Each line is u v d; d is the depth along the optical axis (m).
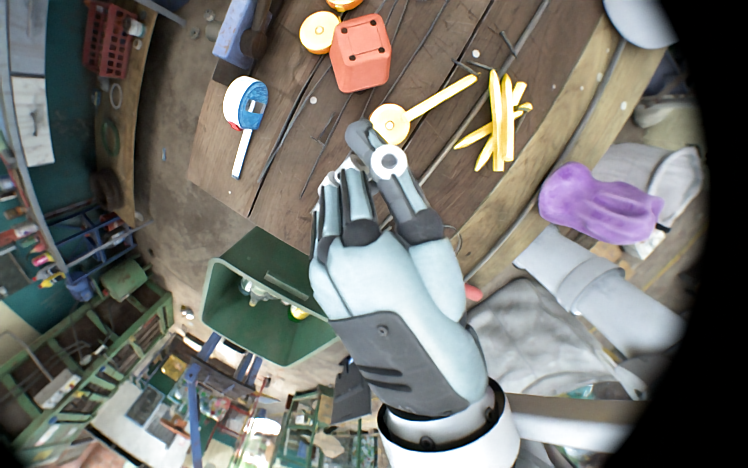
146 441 2.127
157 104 1.090
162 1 0.706
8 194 0.566
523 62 0.137
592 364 0.344
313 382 2.175
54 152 0.833
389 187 0.051
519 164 0.178
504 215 0.204
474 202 0.209
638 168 0.299
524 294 0.827
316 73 0.200
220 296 0.794
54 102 0.708
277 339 0.776
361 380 1.267
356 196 0.056
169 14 0.726
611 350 0.948
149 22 0.681
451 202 0.217
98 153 1.137
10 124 0.335
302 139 0.233
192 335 2.470
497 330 0.836
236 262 0.502
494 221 0.210
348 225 0.050
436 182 0.213
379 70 0.139
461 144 0.183
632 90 0.093
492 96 0.148
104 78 0.843
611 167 0.403
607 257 0.526
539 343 0.589
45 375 0.692
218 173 0.279
